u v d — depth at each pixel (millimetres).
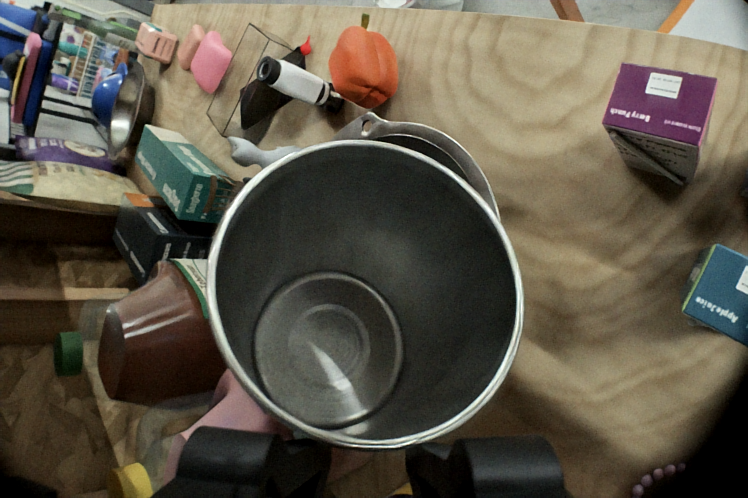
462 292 195
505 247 156
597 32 308
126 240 694
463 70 392
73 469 432
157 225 638
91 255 955
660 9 1080
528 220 328
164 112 919
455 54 401
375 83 401
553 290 305
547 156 325
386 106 454
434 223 201
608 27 302
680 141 172
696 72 255
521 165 339
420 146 371
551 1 668
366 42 403
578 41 318
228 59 675
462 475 79
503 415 314
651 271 260
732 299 147
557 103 325
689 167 208
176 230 647
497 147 356
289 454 94
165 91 937
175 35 914
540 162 328
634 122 187
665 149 194
